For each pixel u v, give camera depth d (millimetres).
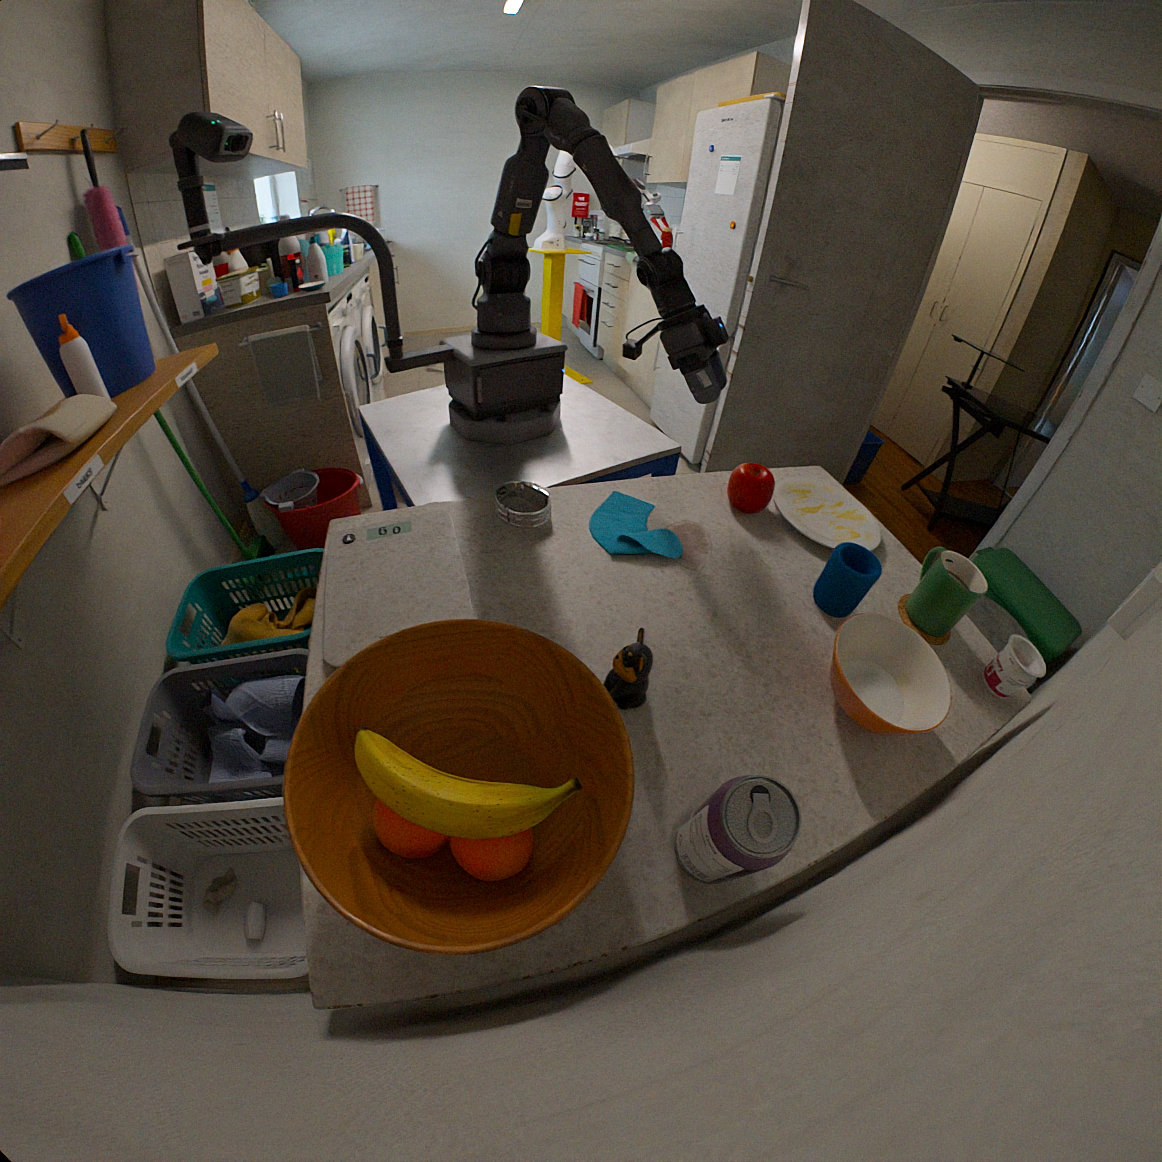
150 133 538
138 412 483
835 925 165
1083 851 69
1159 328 512
